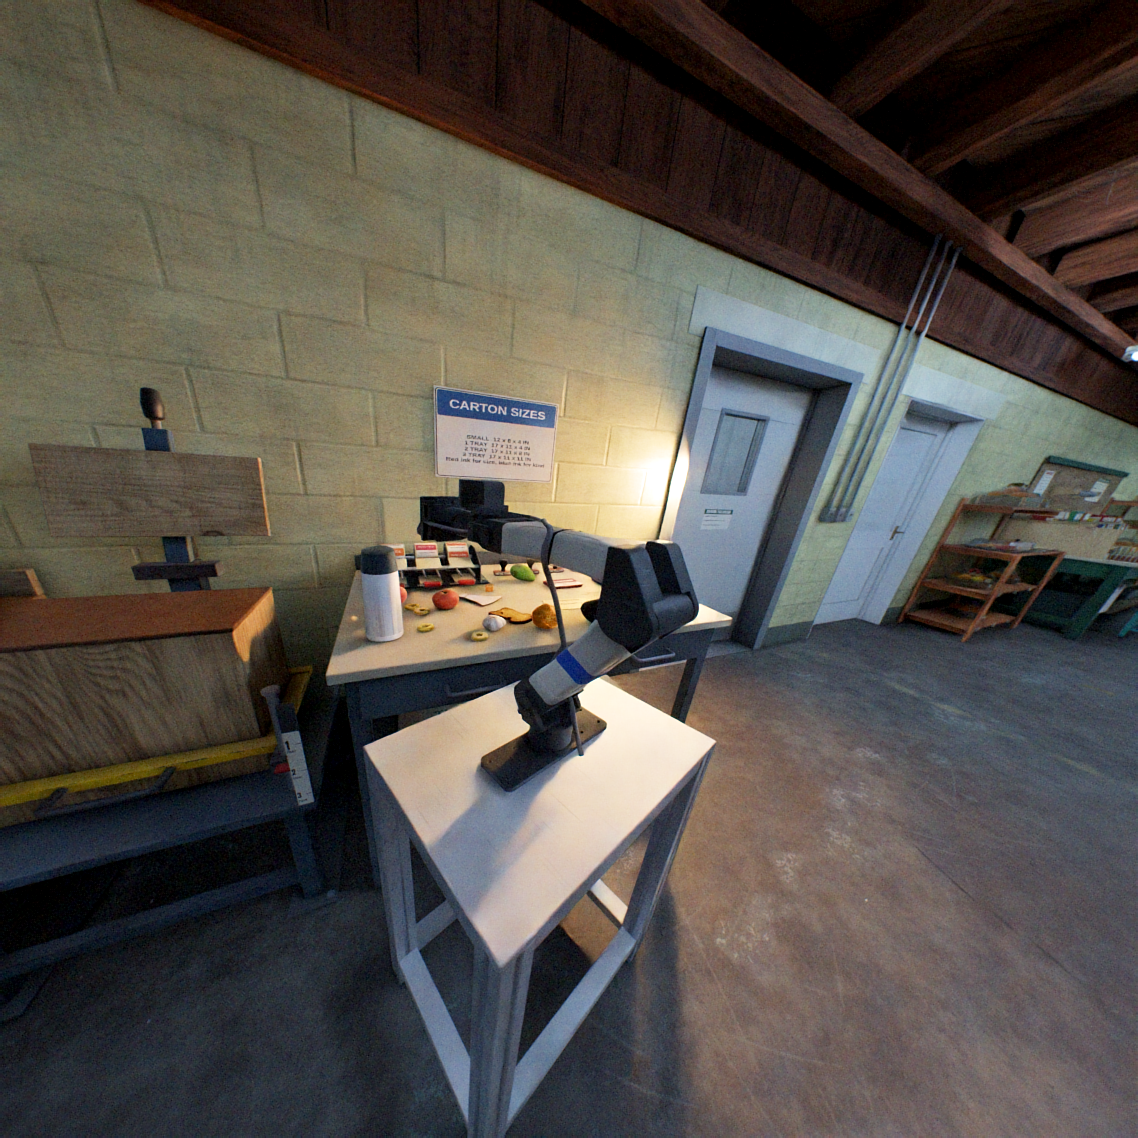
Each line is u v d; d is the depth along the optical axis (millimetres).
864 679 2104
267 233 861
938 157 1357
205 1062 634
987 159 1540
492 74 943
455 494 1267
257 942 795
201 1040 657
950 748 1561
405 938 698
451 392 1137
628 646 339
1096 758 1556
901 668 2269
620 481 1507
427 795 445
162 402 837
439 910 784
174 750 713
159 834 656
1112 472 3684
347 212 898
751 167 1279
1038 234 1784
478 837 398
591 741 555
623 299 1230
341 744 1370
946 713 1817
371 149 873
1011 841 1147
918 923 909
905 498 2727
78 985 715
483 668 746
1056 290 2038
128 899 857
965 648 2644
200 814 698
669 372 1401
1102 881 1041
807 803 1240
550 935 839
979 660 2456
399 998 725
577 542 388
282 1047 655
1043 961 849
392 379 1067
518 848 389
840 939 866
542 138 970
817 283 1477
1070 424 2950
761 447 1951
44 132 699
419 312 1030
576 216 1086
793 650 2429
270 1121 581
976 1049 705
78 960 750
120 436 897
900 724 1706
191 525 873
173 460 840
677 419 1497
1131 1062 701
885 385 1907
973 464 2591
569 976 772
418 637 760
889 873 1026
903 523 2822
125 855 630
